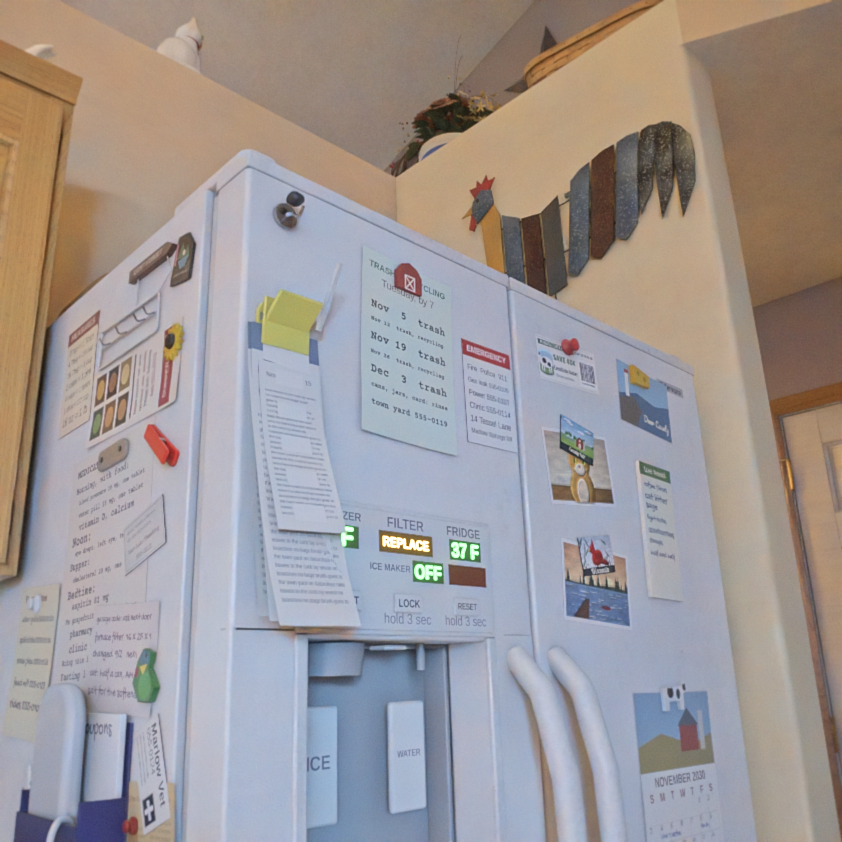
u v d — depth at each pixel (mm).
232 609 667
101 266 1533
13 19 1525
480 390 968
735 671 1291
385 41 2862
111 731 754
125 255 1575
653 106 1628
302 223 830
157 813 685
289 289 796
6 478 1009
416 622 800
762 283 2622
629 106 1673
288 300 750
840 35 1590
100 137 1599
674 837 1026
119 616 810
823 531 2480
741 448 1356
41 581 994
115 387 934
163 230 922
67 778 748
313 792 755
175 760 687
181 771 688
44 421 1100
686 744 1100
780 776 1210
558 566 994
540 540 981
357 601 751
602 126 1717
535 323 1090
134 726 747
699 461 1337
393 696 884
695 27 1602
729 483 1360
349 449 800
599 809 852
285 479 699
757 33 1582
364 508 791
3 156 1116
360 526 780
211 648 675
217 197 853
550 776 890
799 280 2608
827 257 2466
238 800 628
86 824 697
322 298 824
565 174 1768
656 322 1526
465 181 2009
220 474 719
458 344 962
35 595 998
